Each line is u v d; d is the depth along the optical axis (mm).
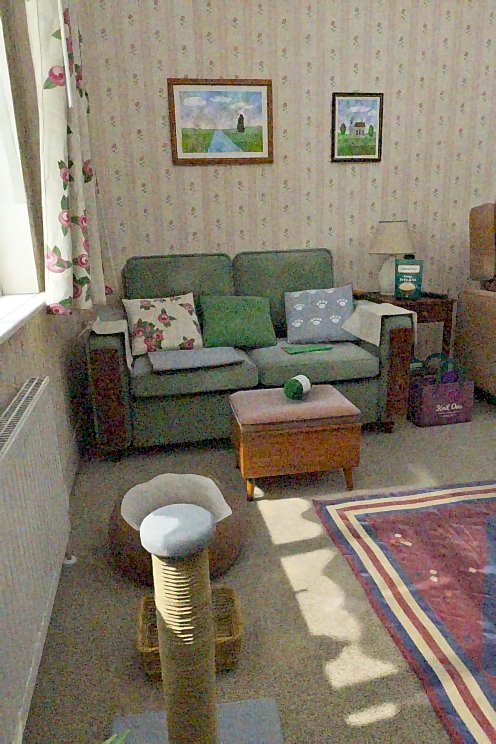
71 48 1626
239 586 1591
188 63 2773
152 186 2900
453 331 3473
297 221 3096
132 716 1152
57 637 1417
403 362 2495
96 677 1288
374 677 1264
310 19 2824
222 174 2950
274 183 3015
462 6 2947
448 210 3247
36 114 2136
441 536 1795
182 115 2824
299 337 2693
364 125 3011
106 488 2204
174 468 2362
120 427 2326
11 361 1457
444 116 3090
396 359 2485
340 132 2997
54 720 1180
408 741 1108
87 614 1497
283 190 3034
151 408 2369
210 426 2443
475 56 3032
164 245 2994
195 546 800
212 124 2863
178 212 2961
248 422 1945
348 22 2862
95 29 2657
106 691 1249
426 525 1860
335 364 2425
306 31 2836
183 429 2423
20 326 1364
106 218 2900
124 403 2323
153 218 2945
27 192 1844
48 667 1322
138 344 2547
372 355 2493
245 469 2001
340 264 3212
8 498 1025
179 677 876
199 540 804
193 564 827
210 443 2614
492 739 1096
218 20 2746
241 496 2106
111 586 1609
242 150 2925
